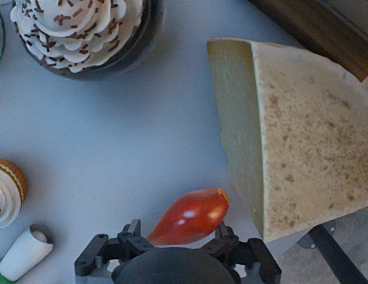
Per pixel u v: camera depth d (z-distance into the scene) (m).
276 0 0.166
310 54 0.112
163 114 0.249
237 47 0.138
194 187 0.271
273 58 0.117
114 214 0.304
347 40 0.164
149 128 0.257
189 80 0.230
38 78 0.260
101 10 0.129
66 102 0.265
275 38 0.195
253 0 0.180
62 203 0.314
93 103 0.259
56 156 0.291
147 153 0.268
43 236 0.321
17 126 0.287
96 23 0.133
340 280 0.640
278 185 0.139
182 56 0.223
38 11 0.124
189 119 0.245
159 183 0.278
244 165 0.176
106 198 0.299
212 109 0.236
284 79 0.120
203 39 0.212
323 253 0.740
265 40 0.199
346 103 0.115
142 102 0.249
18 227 0.342
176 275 0.130
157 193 0.283
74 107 0.265
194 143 0.253
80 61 0.150
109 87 0.250
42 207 0.322
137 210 0.296
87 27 0.133
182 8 0.205
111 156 0.278
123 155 0.274
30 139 0.290
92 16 0.126
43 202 0.319
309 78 0.116
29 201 0.323
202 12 0.203
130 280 0.143
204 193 0.247
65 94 0.262
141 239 0.224
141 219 0.300
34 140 0.289
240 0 0.190
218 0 0.195
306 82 0.117
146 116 0.253
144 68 0.235
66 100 0.264
